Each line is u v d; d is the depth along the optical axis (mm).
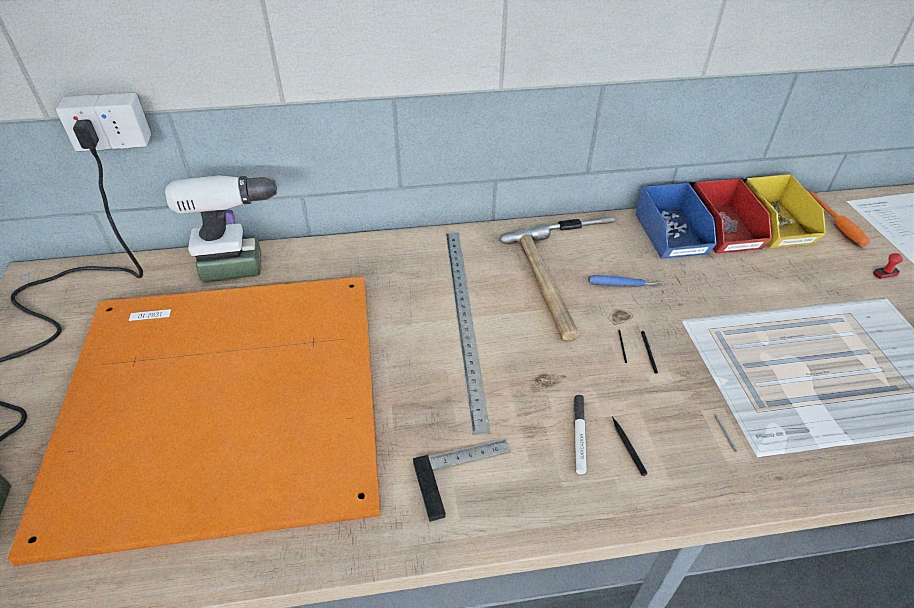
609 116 1263
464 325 1170
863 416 1034
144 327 1135
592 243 1344
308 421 995
